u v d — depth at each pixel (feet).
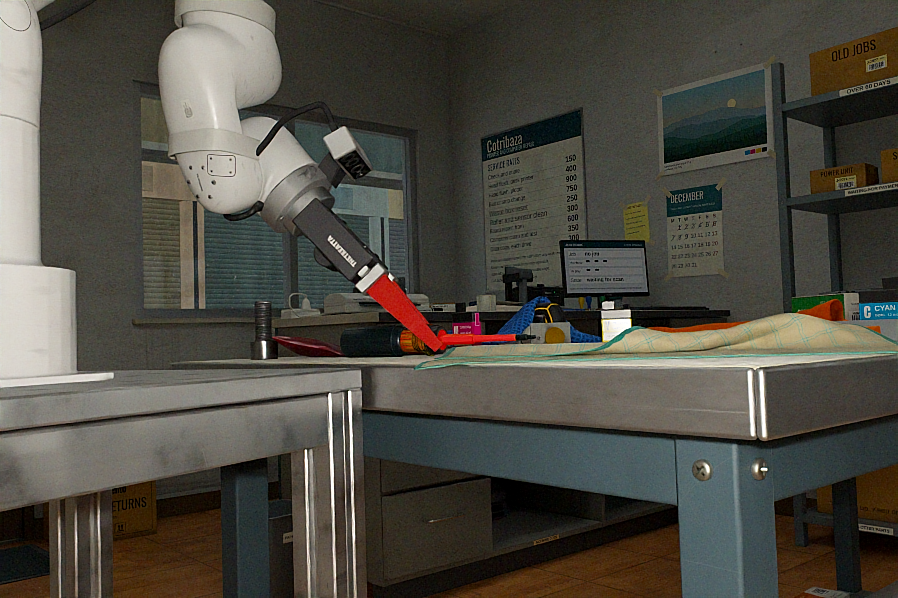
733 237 12.356
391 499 8.087
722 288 12.490
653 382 1.446
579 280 12.531
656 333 2.089
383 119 16.158
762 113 12.002
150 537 11.608
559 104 15.002
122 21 12.933
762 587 1.501
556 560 9.772
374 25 16.143
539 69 15.383
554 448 1.826
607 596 8.383
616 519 10.428
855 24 11.017
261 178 2.562
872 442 1.886
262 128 2.641
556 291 11.704
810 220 11.467
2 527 11.500
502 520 10.507
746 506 1.481
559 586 8.765
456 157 17.158
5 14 1.747
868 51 9.804
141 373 2.195
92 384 1.627
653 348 2.079
